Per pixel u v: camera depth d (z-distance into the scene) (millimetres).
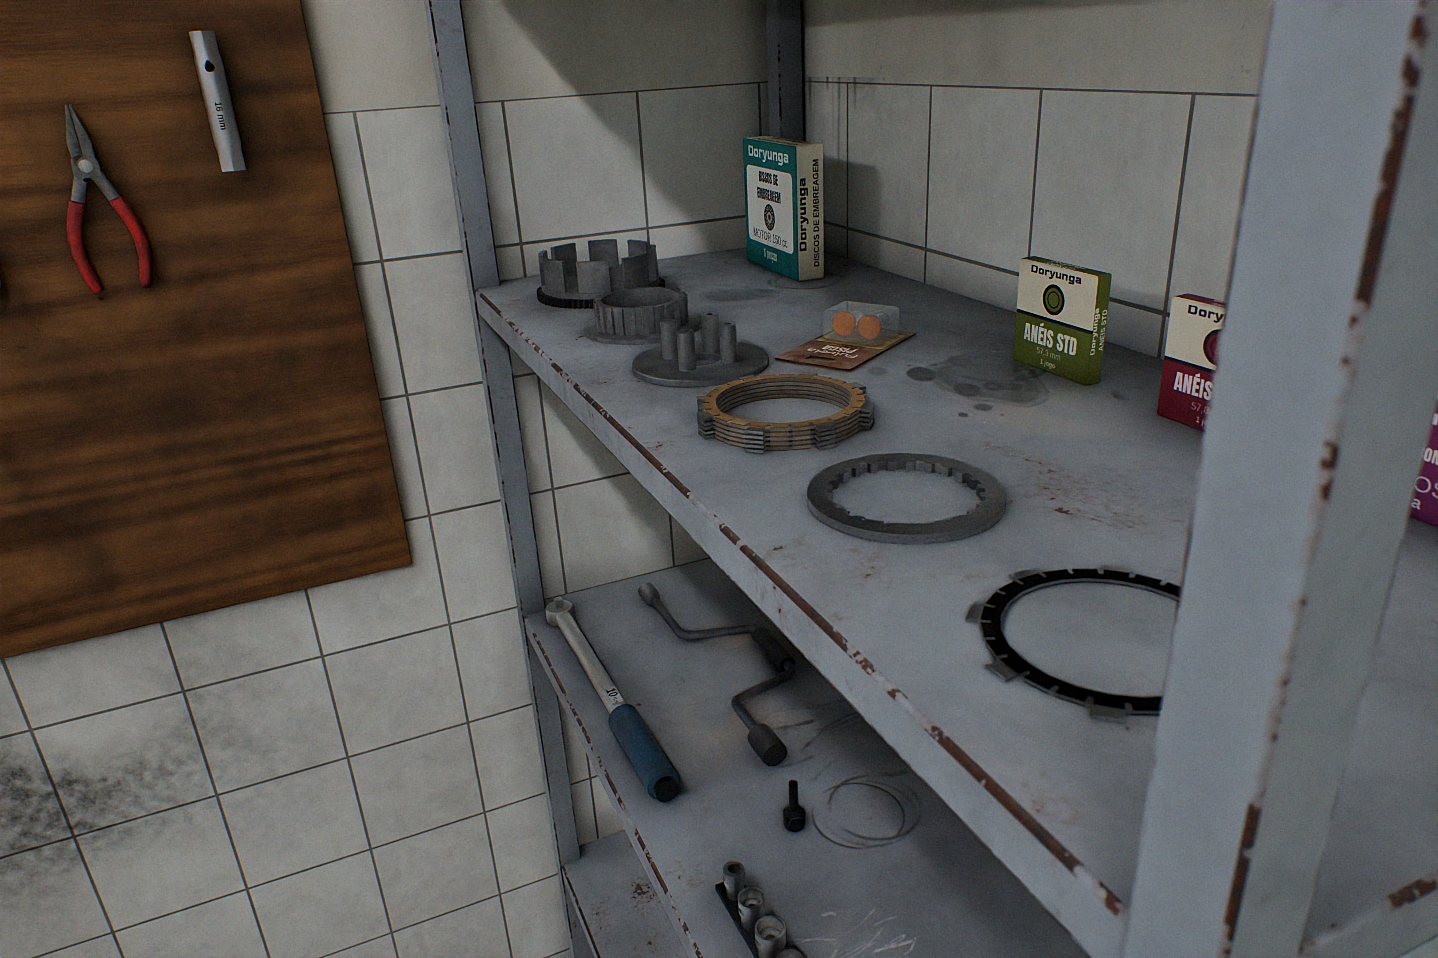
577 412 746
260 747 1200
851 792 905
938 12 887
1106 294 658
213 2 908
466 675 1280
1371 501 200
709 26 1115
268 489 1080
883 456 571
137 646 1100
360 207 1035
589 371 767
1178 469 548
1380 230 173
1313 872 246
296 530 1108
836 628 419
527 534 1178
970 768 338
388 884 1344
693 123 1146
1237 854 232
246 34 927
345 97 994
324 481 1101
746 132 1176
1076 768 334
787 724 999
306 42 949
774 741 936
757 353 771
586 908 1307
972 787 338
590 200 1129
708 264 1109
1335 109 175
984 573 455
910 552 477
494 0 1018
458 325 1119
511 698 1319
